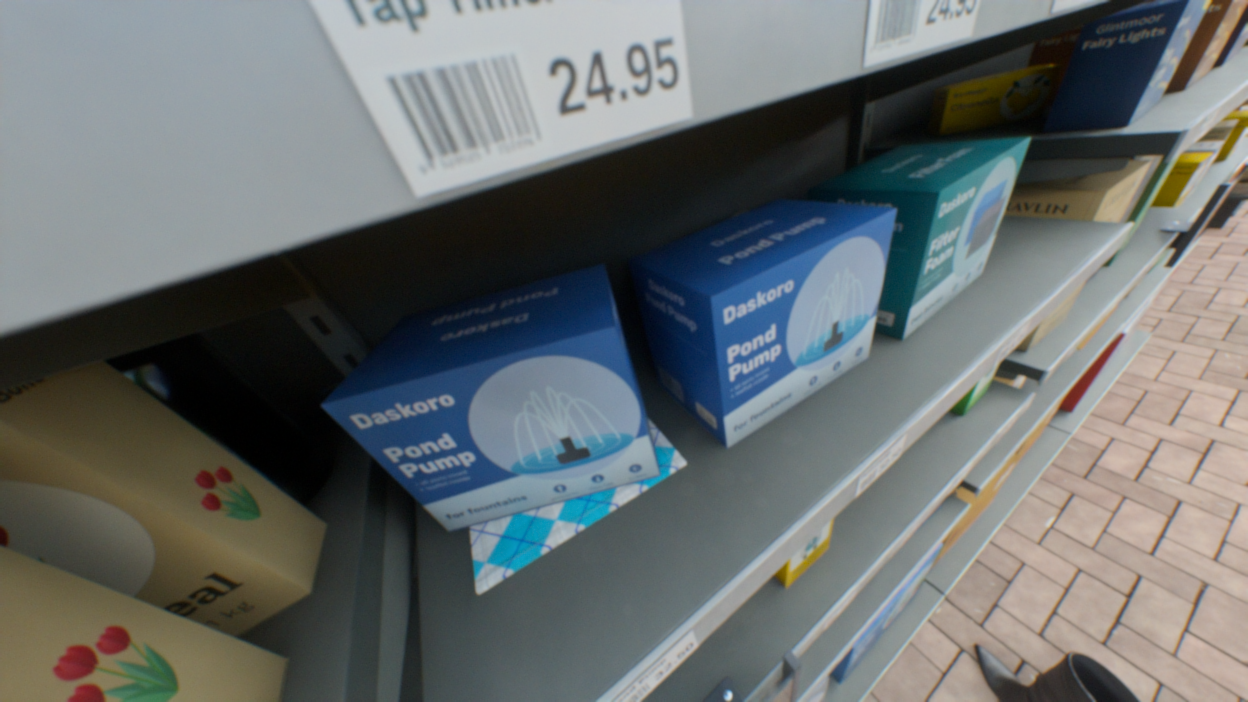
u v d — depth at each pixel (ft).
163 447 0.623
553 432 0.870
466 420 0.811
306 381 1.329
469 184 0.225
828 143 2.268
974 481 2.828
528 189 1.463
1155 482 4.404
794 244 0.909
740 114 1.846
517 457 0.899
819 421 1.077
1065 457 4.877
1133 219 2.543
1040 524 4.310
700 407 1.112
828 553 1.711
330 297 1.267
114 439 0.560
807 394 1.160
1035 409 3.218
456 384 0.755
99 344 0.471
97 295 0.166
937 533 2.761
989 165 1.116
